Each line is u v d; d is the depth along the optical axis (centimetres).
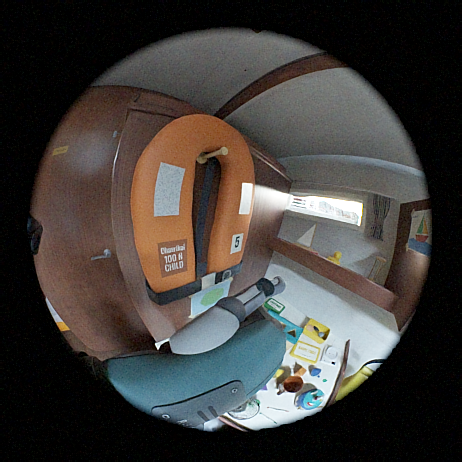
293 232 72.5
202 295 42.8
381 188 27.3
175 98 43.8
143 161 13.8
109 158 31.8
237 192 29.9
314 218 61.6
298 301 60.1
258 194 51.3
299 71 9.6
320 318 44.9
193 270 26.9
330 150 48.9
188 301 38.4
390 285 15.4
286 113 33.4
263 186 52.6
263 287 8.6
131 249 21.8
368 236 34.0
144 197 15.5
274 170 56.6
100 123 18.7
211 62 17.5
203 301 44.2
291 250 54.7
